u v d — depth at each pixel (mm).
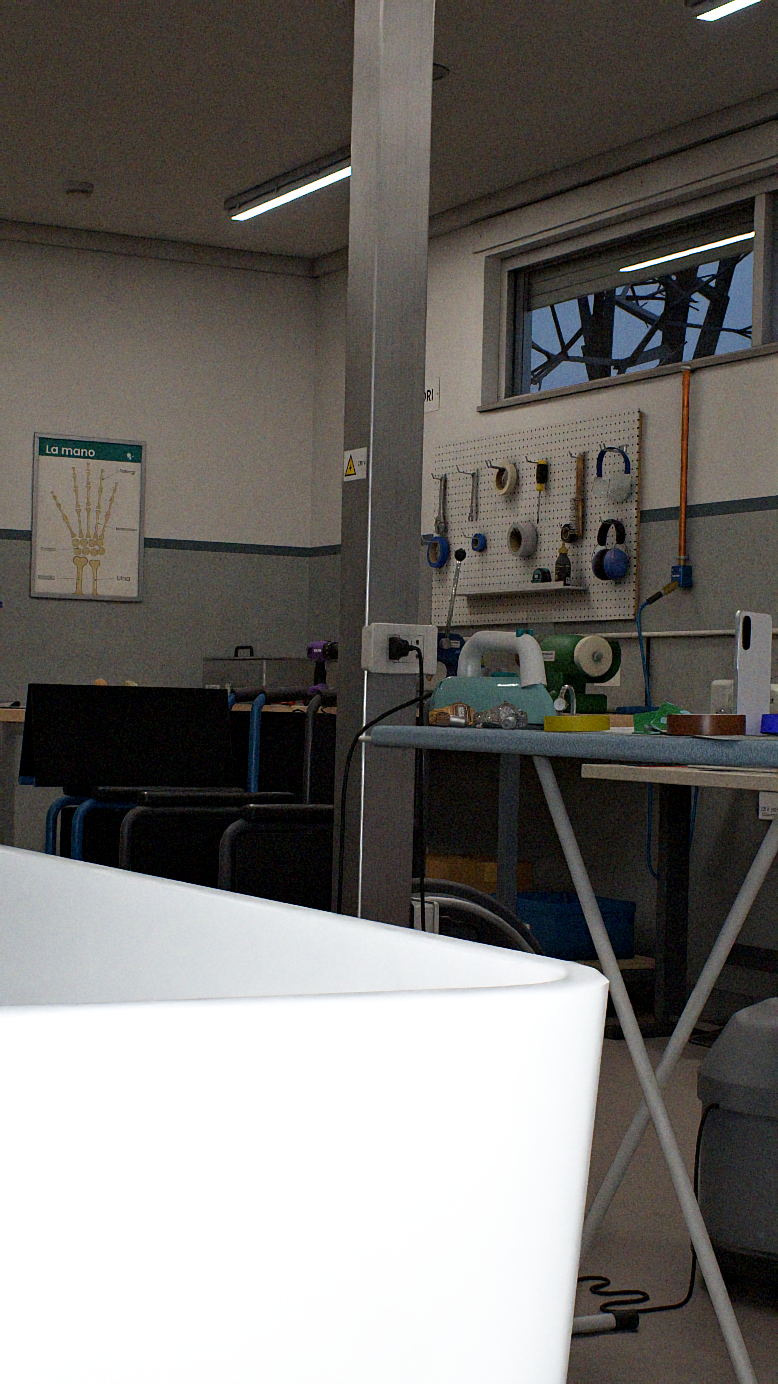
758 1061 3517
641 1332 3348
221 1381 368
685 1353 3244
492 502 7921
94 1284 357
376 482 3684
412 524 3716
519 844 7742
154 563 8927
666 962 6412
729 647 6726
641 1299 3518
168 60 6403
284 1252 372
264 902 550
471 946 461
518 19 5938
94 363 8808
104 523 8823
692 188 6956
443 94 6683
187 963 582
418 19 3717
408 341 3711
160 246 8891
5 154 7564
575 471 7455
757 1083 3496
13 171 7806
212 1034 364
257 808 3863
